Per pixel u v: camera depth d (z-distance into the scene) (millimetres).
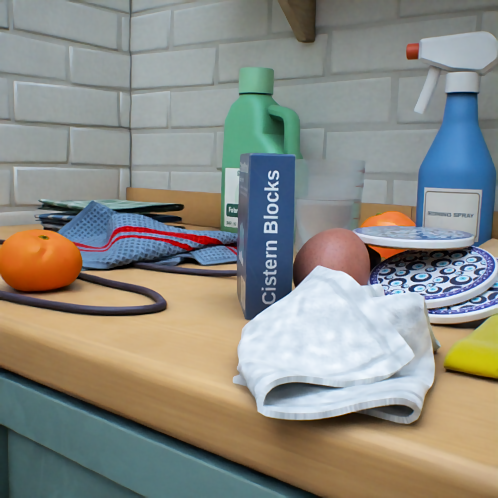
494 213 801
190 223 1133
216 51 1087
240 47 1050
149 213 1021
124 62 1204
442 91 847
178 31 1136
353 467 274
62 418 409
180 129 1156
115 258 652
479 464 246
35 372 423
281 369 306
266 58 1019
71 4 1102
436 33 846
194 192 1120
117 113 1203
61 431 410
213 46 1090
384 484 266
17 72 1038
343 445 277
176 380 341
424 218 745
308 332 337
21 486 462
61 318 450
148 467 360
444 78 844
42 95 1076
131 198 1225
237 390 320
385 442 267
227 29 1066
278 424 298
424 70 862
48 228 970
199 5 1102
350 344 328
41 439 426
